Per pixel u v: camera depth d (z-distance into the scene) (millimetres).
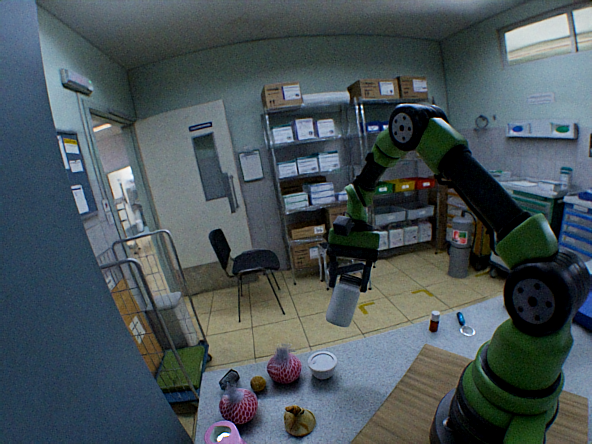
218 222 2834
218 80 2386
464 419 271
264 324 2342
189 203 2713
